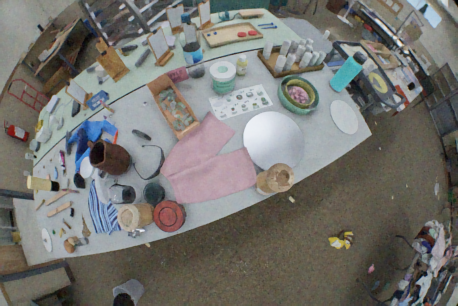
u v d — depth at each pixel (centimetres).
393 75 83.6
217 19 87.2
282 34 83.0
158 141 62.5
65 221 50.8
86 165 50.7
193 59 57.6
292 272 109.4
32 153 100.3
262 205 126.5
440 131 150.6
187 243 117.7
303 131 63.9
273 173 43.9
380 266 99.4
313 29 105.1
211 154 60.6
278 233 120.0
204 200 56.4
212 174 58.9
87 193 55.8
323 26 207.8
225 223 122.7
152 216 50.7
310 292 101.4
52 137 63.9
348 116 66.5
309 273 108.0
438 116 147.2
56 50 100.9
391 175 131.0
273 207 126.0
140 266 109.4
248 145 61.0
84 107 66.5
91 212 52.0
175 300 100.9
